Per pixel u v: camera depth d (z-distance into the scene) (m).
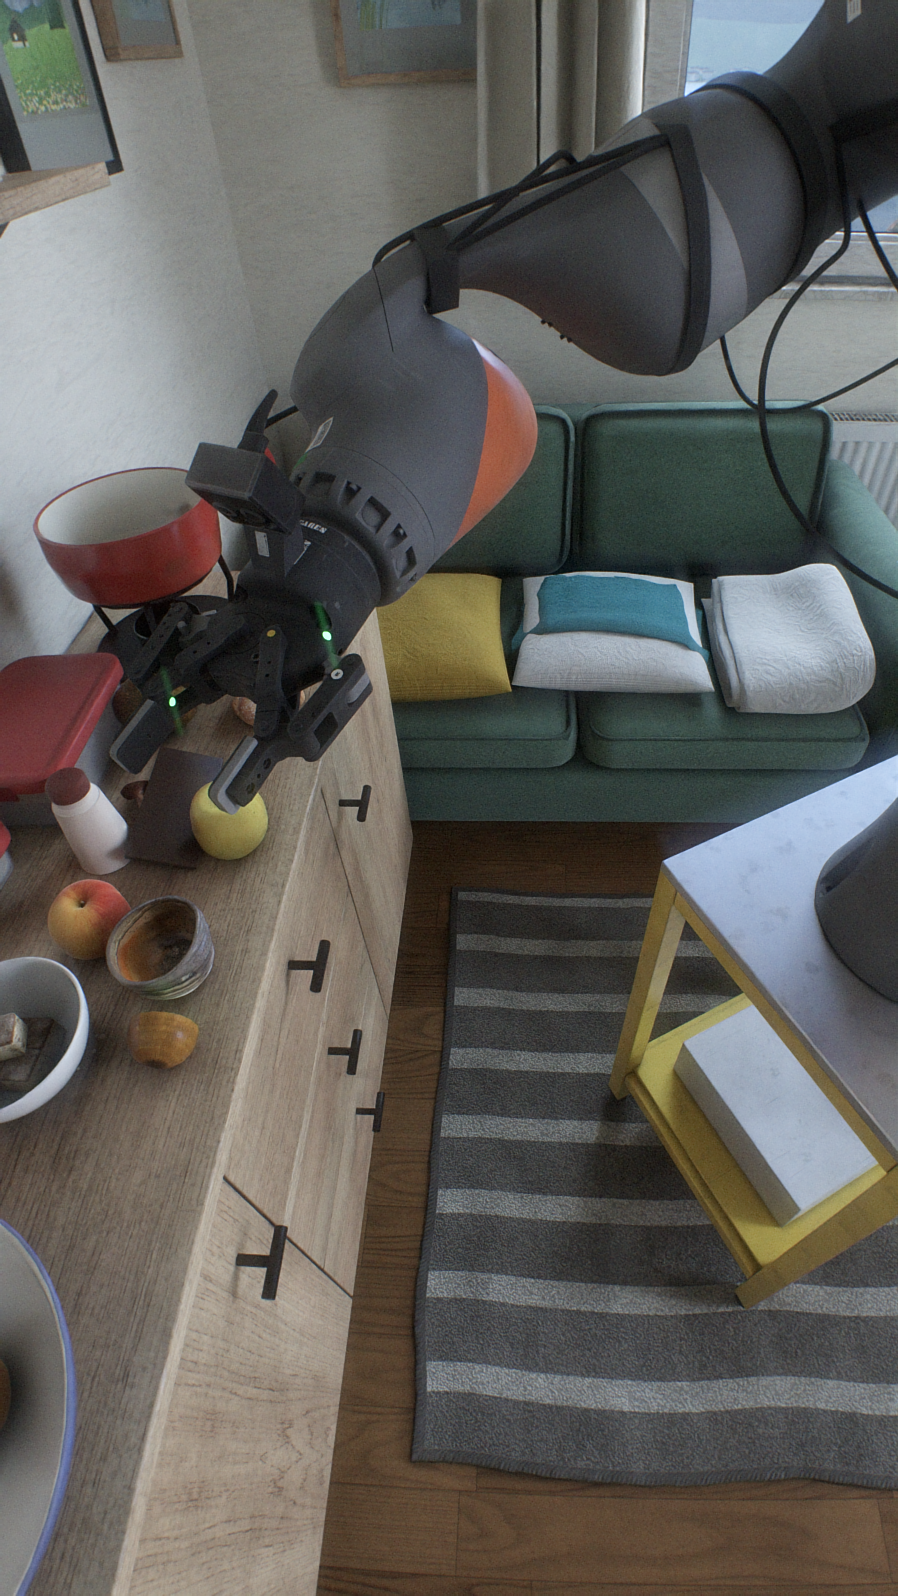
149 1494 0.443
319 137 1.437
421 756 1.461
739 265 0.408
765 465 1.574
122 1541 0.400
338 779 0.947
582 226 0.395
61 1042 0.599
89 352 1.055
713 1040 1.162
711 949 0.822
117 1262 0.504
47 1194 0.536
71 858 0.758
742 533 1.650
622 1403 1.047
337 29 1.286
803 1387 1.047
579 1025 1.458
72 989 0.601
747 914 0.801
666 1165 1.273
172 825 0.758
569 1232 1.210
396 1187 1.275
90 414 1.066
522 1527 0.961
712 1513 0.961
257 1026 0.639
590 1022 1.460
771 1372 1.063
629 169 0.388
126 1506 0.412
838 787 0.922
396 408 0.427
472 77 1.338
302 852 0.770
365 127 1.423
